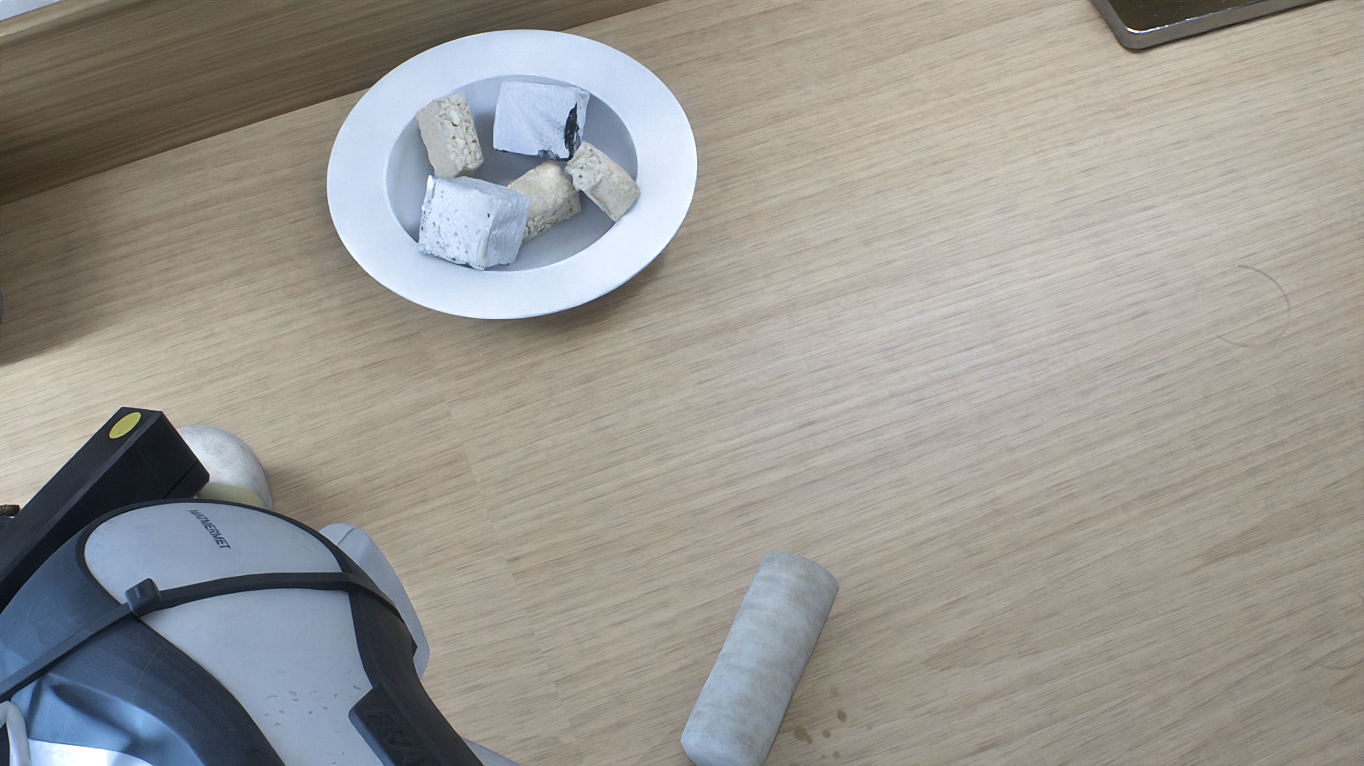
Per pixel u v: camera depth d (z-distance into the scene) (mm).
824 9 1305
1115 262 1194
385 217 1167
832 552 1086
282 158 1233
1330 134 1254
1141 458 1119
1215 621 1063
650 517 1096
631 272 1142
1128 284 1185
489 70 1230
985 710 1035
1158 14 1304
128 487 573
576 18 1286
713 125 1249
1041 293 1181
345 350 1154
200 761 381
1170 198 1222
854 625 1062
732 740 981
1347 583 1076
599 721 1030
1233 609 1067
